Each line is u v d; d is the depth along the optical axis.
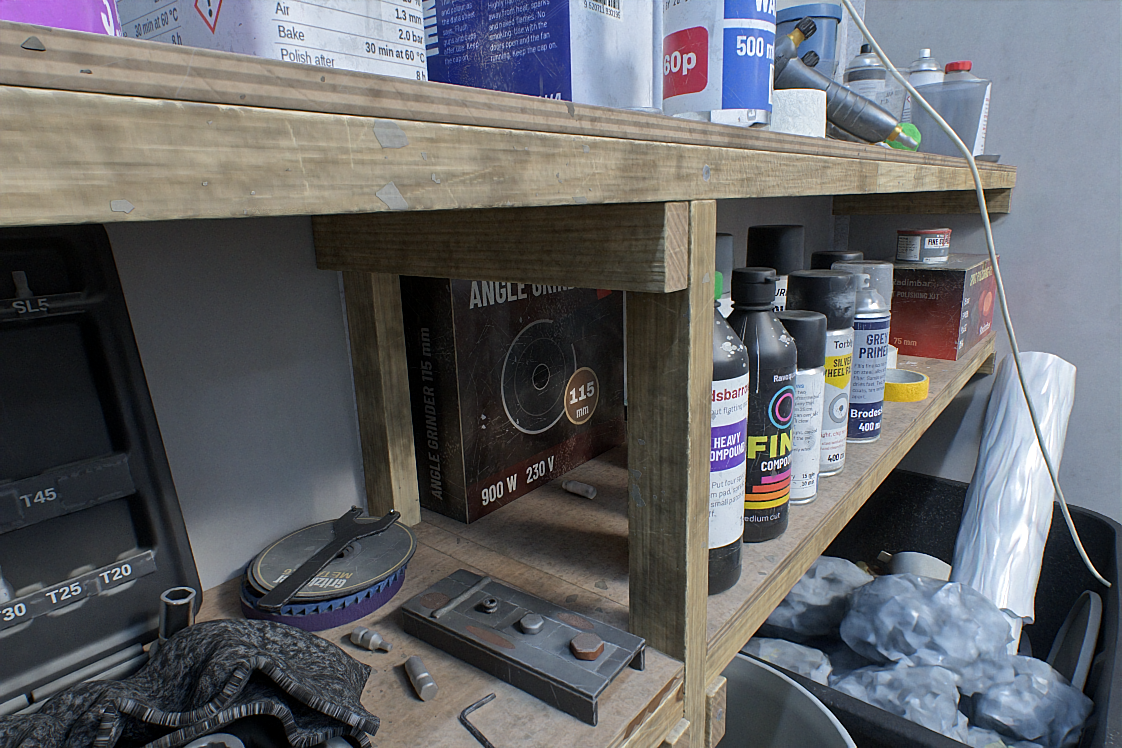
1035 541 1.069
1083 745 0.853
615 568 0.511
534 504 0.624
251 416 0.511
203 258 0.470
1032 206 1.241
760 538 0.538
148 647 0.436
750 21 0.399
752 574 0.497
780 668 0.865
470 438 0.577
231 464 0.504
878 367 0.727
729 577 0.470
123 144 0.147
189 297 0.466
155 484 0.376
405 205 0.206
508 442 0.617
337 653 0.363
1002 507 1.098
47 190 0.137
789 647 0.995
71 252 0.362
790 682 0.810
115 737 0.255
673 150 0.320
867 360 0.722
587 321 0.690
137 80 0.147
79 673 0.339
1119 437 1.229
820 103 0.604
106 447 0.376
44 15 0.201
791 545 0.536
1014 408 1.174
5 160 0.132
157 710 0.262
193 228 0.462
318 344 0.547
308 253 0.530
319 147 0.182
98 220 0.145
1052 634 1.311
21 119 0.133
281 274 0.515
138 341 0.445
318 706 0.281
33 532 0.349
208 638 0.324
